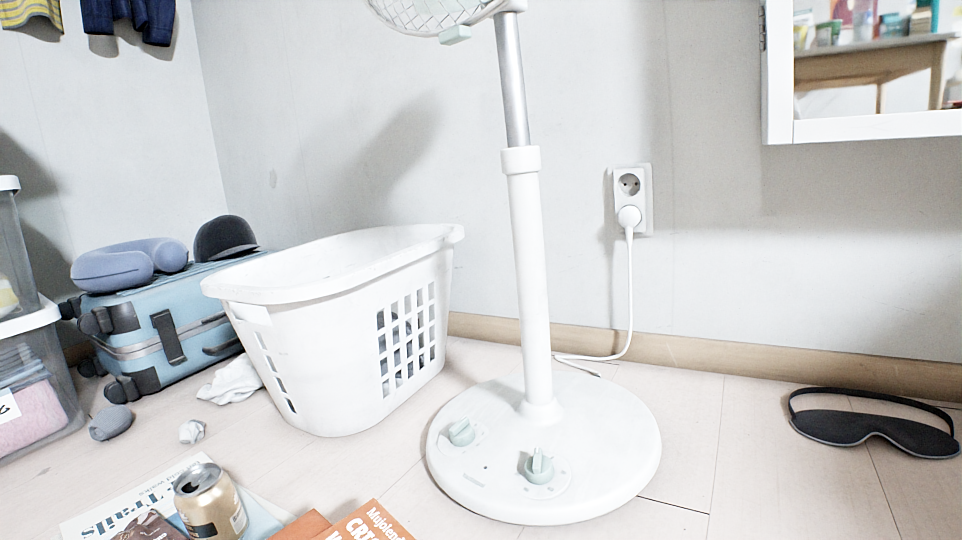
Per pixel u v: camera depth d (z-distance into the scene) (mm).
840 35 383
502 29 429
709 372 682
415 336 726
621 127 662
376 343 635
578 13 640
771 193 564
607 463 471
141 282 855
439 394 746
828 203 525
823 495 398
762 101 510
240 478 563
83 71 1028
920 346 500
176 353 850
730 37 533
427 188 921
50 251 1004
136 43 1135
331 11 924
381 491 521
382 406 676
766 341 624
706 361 680
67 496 532
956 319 467
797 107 428
